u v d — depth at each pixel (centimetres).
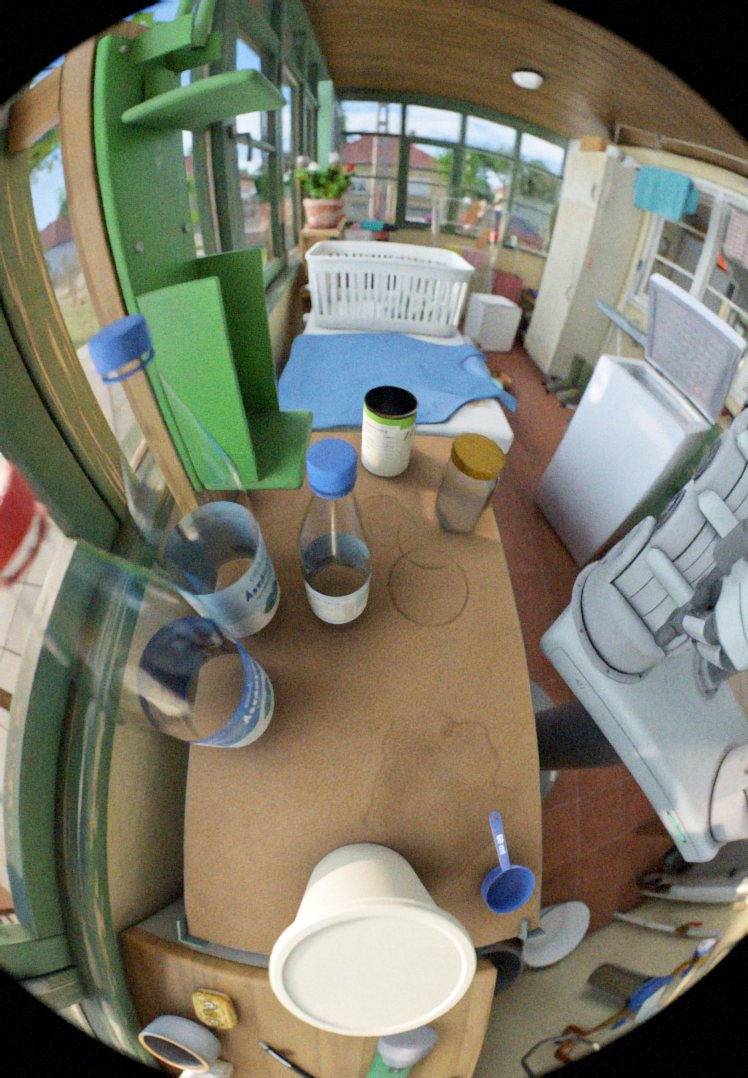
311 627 37.0
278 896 20.3
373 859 19.3
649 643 27.6
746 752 16.7
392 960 8.4
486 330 248.6
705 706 27.3
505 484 170.4
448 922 9.8
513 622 37.6
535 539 150.7
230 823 24.5
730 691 27.3
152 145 10.5
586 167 101.3
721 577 14.2
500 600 39.3
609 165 82.6
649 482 91.0
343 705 32.3
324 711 31.9
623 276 150.7
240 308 29.4
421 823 25.4
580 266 157.9
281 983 6.9
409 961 8.3
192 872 20.5
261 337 32.4
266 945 16.3
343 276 70.7
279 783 27.4
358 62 68.8
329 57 61.1
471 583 40.6
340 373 68.3
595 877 62.0
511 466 178.8
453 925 9.6
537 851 22.2
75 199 8.9
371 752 29.6
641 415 86.5
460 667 34.7
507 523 155.6
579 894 59.2
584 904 50.4
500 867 20.4
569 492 134.7
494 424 61.0
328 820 25.5
